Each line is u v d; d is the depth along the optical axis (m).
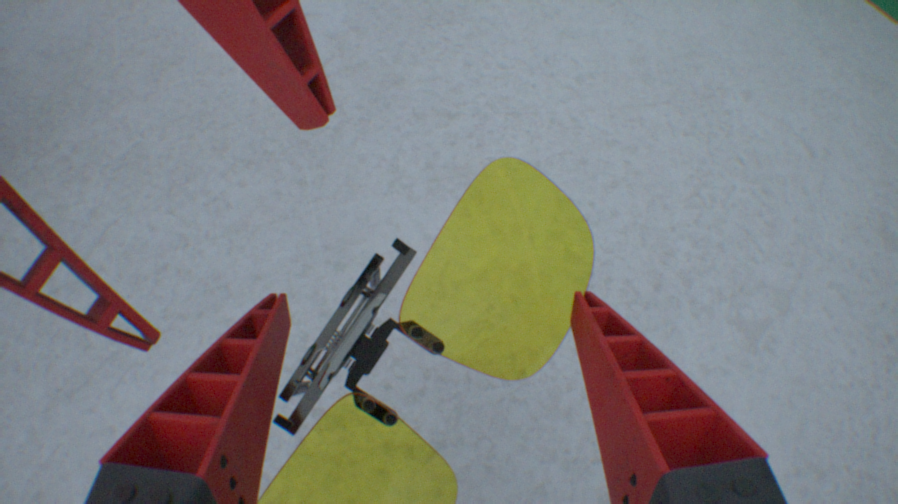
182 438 0.100
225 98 0.335
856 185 0.355
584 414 0.257
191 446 0.101
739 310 0.292
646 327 0.282
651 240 0.310
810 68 0.420
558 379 0.265
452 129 0.336
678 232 0.314
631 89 0.371
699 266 0.304
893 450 0.254
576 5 0.415
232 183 0.303
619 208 0.318
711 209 0.326
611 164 0.334
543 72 0.370
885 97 0.421
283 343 0.142
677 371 0.115
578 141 0.341
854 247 0.325
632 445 0.102
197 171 0.305
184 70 0.345
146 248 0.278
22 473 0.209
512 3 0.407
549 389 0.262
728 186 0.337
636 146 0.344
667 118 0.361
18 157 0.299
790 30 0.447
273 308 0.139
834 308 0.299
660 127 0.355
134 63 0.347
